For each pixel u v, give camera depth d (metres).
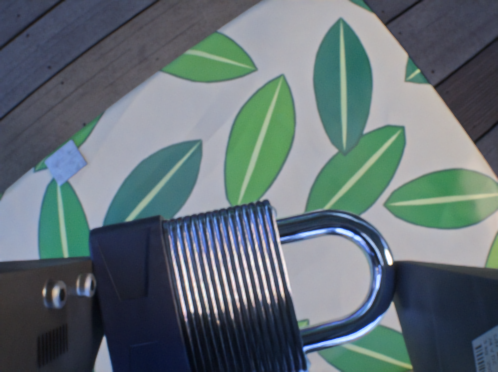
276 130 0.277
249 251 0.112
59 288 0.082
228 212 0.115
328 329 0.119
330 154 0.276
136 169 0.274
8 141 1.025
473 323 0.076
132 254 0.109
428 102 0.278
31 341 0.074
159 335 0.105
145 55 1.042
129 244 0.110
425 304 0.102
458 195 0.274
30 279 0.075
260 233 0.113
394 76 0.280
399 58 0.280
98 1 1.053
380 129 0.277
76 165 0.272
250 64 0.280
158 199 0.273
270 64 0.280
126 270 0.108
